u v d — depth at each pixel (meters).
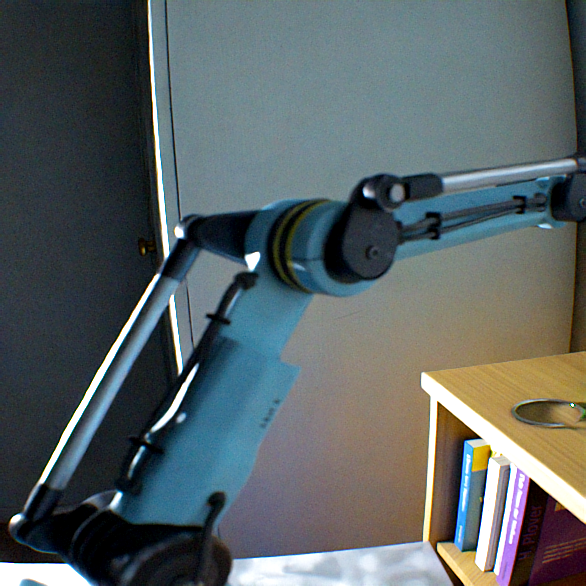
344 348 0.984
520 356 1.048
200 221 0.442
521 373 0.798
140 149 1.753
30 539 0.399
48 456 1.977
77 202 1.791
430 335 1.005
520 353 1.046
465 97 0.914
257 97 0.862
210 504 0.391
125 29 1.682
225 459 0.392
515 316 1.025
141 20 1.178
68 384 1.927
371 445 1.040
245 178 0.889
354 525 1.081
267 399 0.408
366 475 1.055
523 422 0.656
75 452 0.420
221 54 0.837
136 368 1.953
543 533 0.726
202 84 0.844
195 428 0.396
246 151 0.880
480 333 1.021
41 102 1.696
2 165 1.722
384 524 1.092
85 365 1.921
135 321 0.436
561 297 1.033
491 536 0.784
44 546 0.406
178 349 0.951
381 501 1.076
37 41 1.644
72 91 1.704
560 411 0.680
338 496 1.057
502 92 0.922
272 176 0.895
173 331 1.210
